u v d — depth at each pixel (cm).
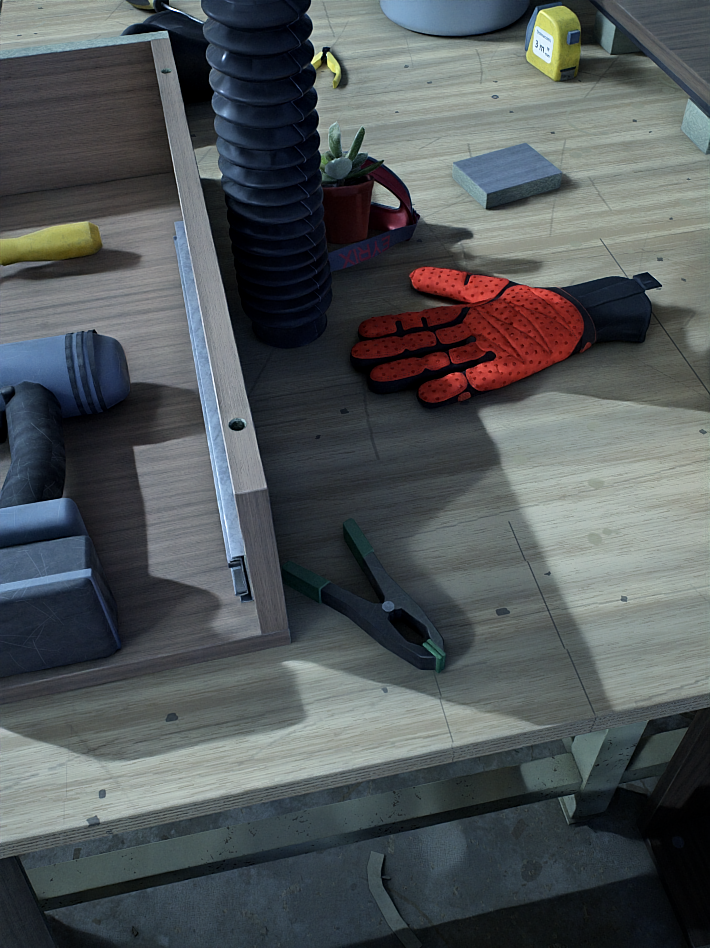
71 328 76.5
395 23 120.5
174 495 63.4
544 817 120.8
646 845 117.6
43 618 50.5
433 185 93.5
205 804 50.9
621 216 88.5
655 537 61.8
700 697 54.1
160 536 61.0
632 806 121.4
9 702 54.7
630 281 76.9
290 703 54.3
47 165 89.9
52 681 54.1
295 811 122.4
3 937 69.4
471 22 115.7
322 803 123.0
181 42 100.8
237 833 108.7
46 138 87.9
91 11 127.9
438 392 69.8
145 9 126.8
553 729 53.1
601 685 54.4
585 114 102.8
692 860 114.7
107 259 83.2
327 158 76.5
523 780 112.0
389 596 57.2
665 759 113.2
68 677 54.2
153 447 66.7
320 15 124.4
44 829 49.6
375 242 81.6
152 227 86.6
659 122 101.0
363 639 57.1
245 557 49.7
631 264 83.1
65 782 51.4
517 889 114.7
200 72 103.5
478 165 92.4
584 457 67.0
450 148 98.6
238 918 113.5
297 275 71.0
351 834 109.0
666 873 113.8
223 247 87.1
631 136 99.1
